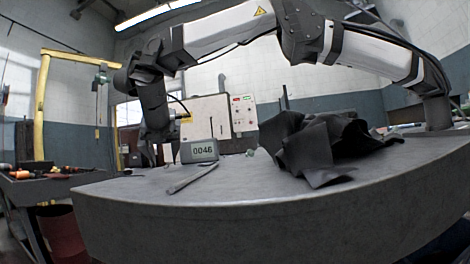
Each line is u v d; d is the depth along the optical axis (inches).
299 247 5.13
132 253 6.07
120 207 6.31
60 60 103.10
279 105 140.94
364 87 131.35
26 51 65.73
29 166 31.43
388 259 4.31
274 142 12.42
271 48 147.16
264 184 7.46
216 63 153.45
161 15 136.72
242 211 5.55
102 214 6.49
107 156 155.65
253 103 105.36
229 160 18.57
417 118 20.83
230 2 158.10
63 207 38.81
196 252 5.66
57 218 28.48
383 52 8.72
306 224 5.19
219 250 5.54
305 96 139.15
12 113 56.89
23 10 51.73
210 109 103.21
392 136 9.61
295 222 5.26
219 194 6.72
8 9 35.74
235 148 25.42
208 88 152.32
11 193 15.32
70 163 108.43
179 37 11.21
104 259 6.33
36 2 62.51
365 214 4.86
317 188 5.66
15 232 20.52
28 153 41.58
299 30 9.09
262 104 143.97
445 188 4.08
